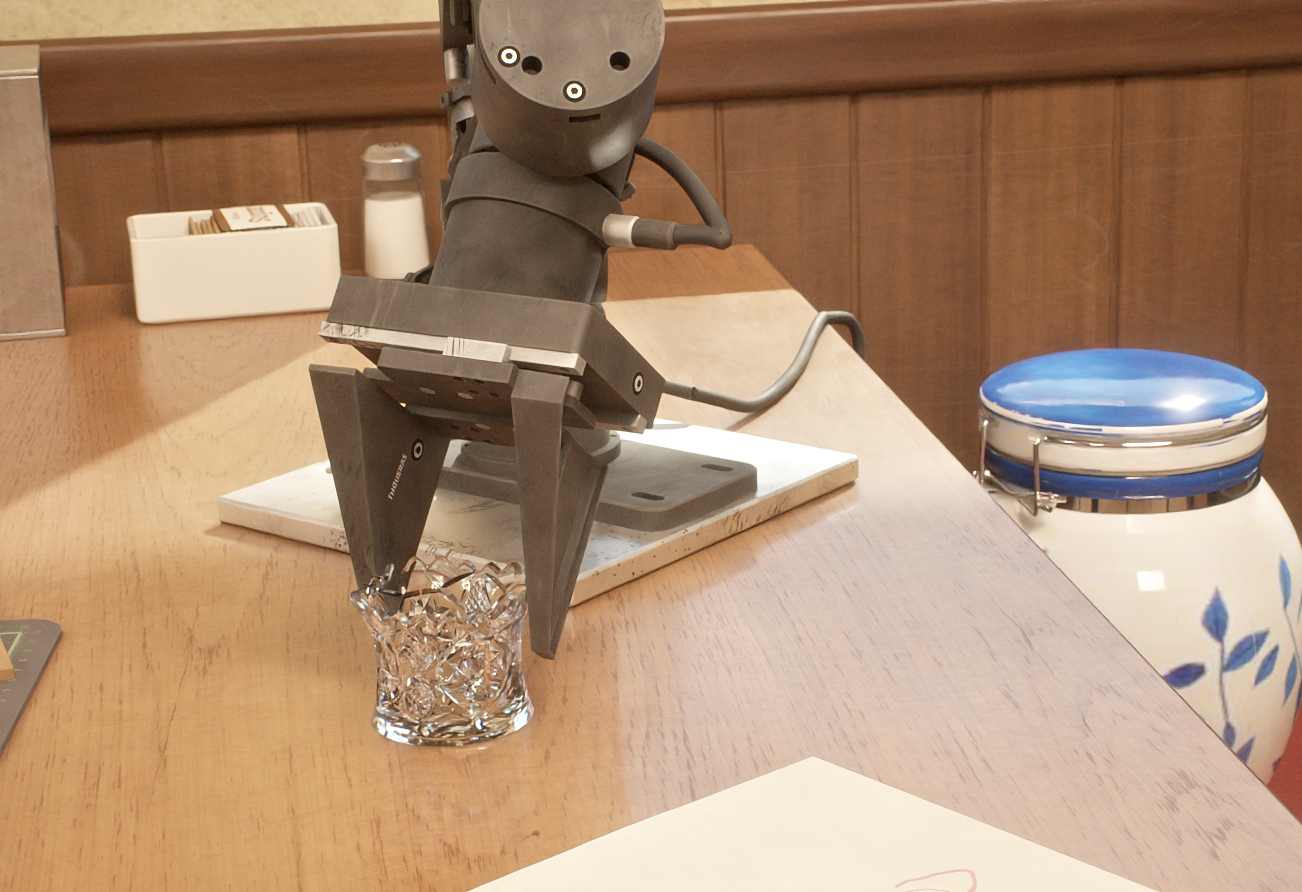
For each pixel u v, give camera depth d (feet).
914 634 3.256
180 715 3.082
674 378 4.459
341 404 2.986
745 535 3.645
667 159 3.062
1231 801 2.763
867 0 5.588
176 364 4.657
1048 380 4.296
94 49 5.331
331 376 2.977
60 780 2.914
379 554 3.060
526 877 2.627
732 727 2.991
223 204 5.505
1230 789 2.792
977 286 5.811
